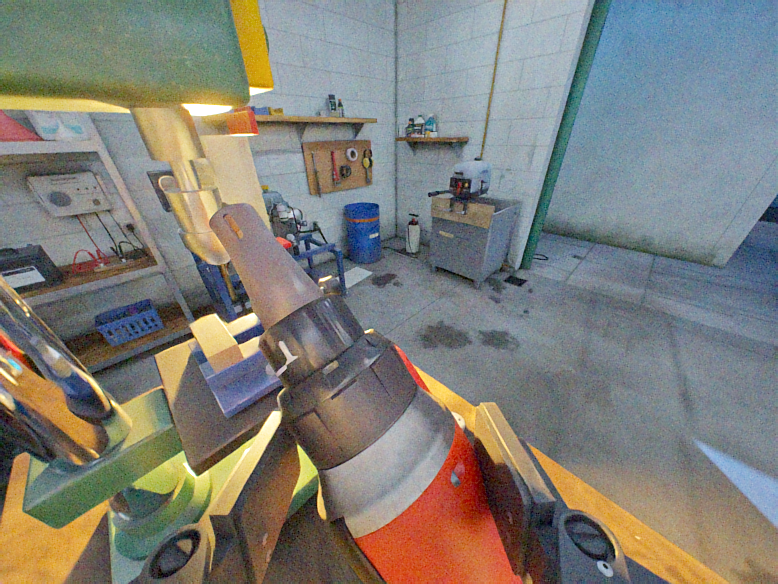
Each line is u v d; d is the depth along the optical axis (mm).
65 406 212
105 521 357
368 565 81
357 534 81
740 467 1169
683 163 2733
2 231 1447
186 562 59
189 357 345
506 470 76
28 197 1467
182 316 2007
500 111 2307
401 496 79
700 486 1109
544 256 3142
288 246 311
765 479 1128
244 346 313
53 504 222
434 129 2740
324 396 89
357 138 2809
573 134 3255
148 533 297
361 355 97
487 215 2111
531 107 2142
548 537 64
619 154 3039
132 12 146
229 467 381
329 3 2169
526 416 1392
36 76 133
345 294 2449
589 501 368
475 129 2509
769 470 1158
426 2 2386
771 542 957
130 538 300
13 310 183
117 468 247
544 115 2103
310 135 2446
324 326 100
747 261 2961
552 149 2263
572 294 2418
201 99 181
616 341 1874
